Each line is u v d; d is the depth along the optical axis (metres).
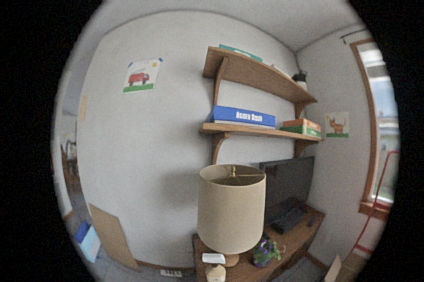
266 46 0.700
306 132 0.504
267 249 0.352
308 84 0.778
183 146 0.549
